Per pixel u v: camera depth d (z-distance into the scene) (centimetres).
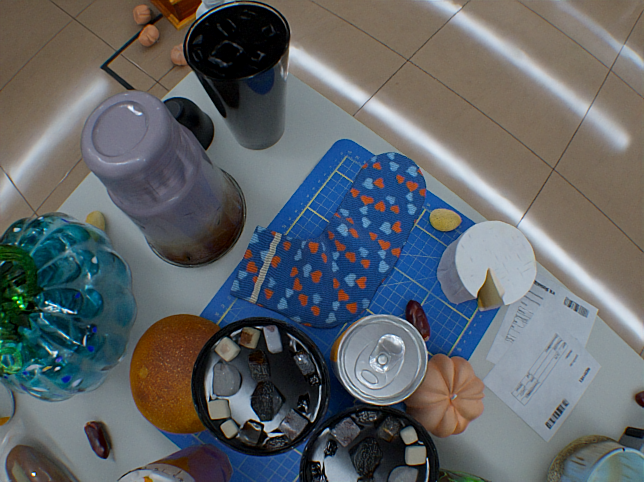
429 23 141.1
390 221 43.5
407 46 138.2
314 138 46.5
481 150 128.6
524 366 40.3
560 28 143.0
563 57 139.2
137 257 43.1
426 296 42.0
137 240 43.6
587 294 117.4
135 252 43.2
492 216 123.3
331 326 40.9
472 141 129.3
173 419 33.5
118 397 39.5
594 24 144.7
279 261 42.5
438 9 143.1
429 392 35.0
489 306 39.8
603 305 116.6
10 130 131.1
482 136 129.8
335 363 26.3
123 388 39.8
